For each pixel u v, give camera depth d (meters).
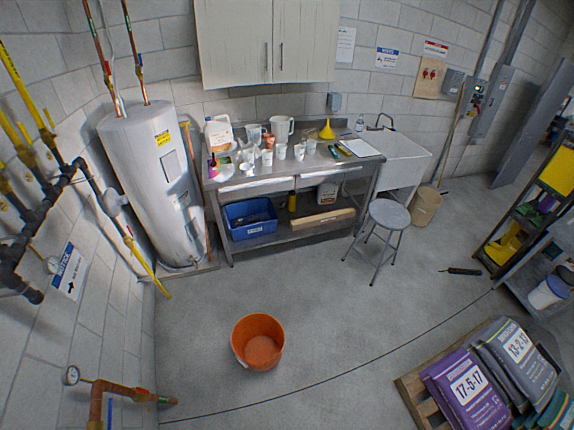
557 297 1.203
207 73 1.135
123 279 1.231
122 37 1.009
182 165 1.375
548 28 1.715
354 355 1.421
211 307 1.651
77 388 0.591
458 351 1.154
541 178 1.299
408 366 1.342
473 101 2.061
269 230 1.897
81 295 0.796
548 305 1.289
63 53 0.773
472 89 1.955
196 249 1.779
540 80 2.312
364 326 1.579
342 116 1.945
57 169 0.762
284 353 1.431
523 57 1.950
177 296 1.692
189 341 1.441
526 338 1.025
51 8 0.647
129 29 0.857
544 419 0.728
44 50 0.644
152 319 1.494
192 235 1.664
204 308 1.639
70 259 0.775
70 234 0.808
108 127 0.956
